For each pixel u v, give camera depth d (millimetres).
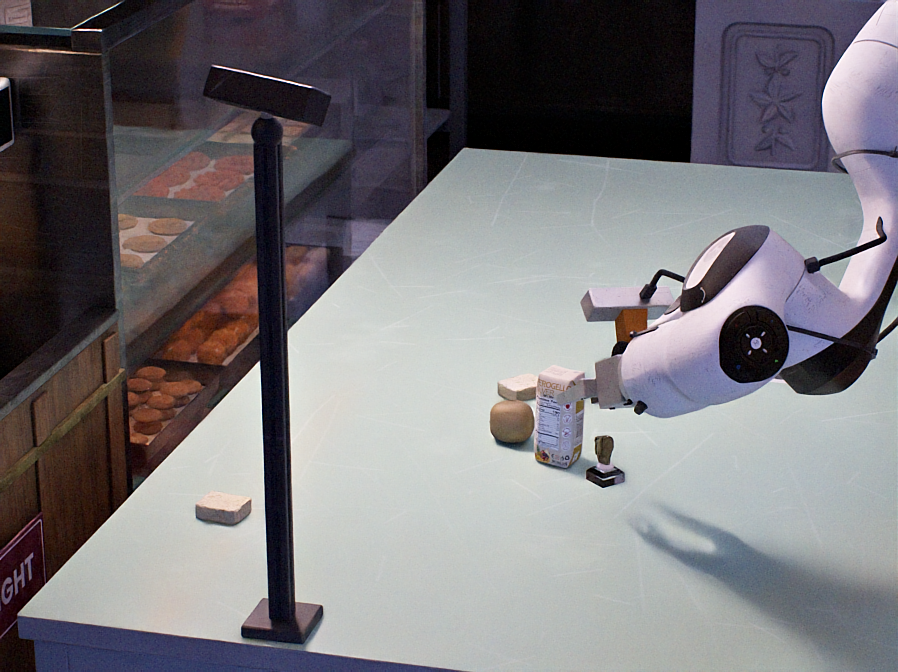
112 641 2111
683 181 3462
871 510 2341
